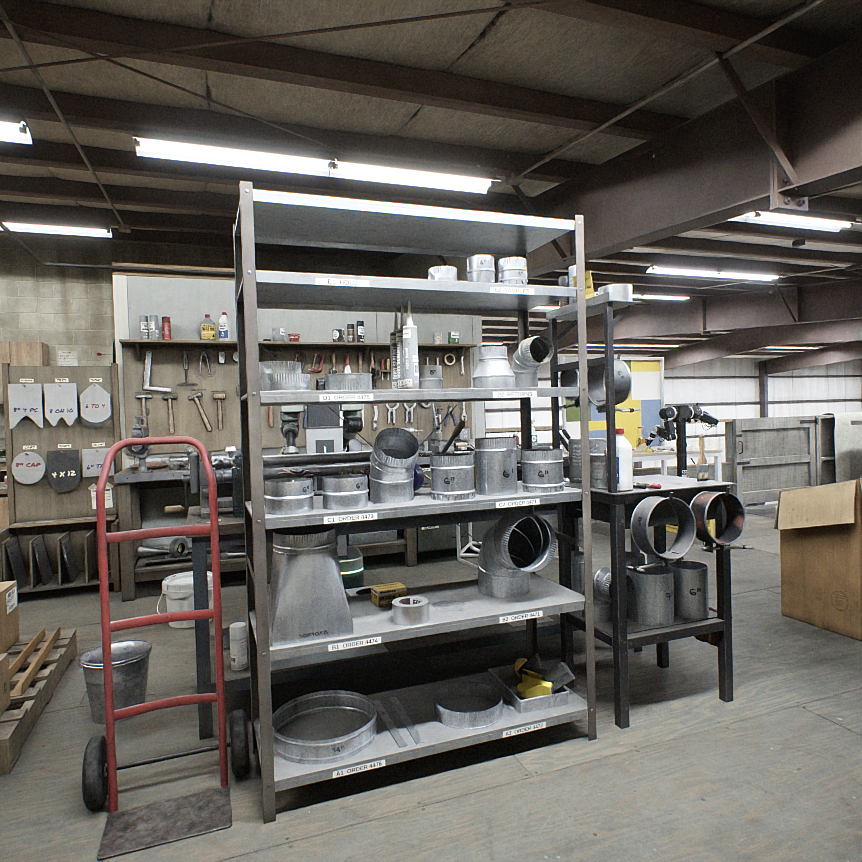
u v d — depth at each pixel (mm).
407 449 2154
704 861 1624
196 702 2008
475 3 2581
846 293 10087
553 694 2248
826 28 2746
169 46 2817
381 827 1799
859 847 1658
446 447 2838
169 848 1738
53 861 1700
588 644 2230
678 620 2489
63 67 3103
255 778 2066
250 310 1803
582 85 3326
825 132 2810
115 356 4923
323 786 2009
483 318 17446
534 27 2760
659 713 2421
